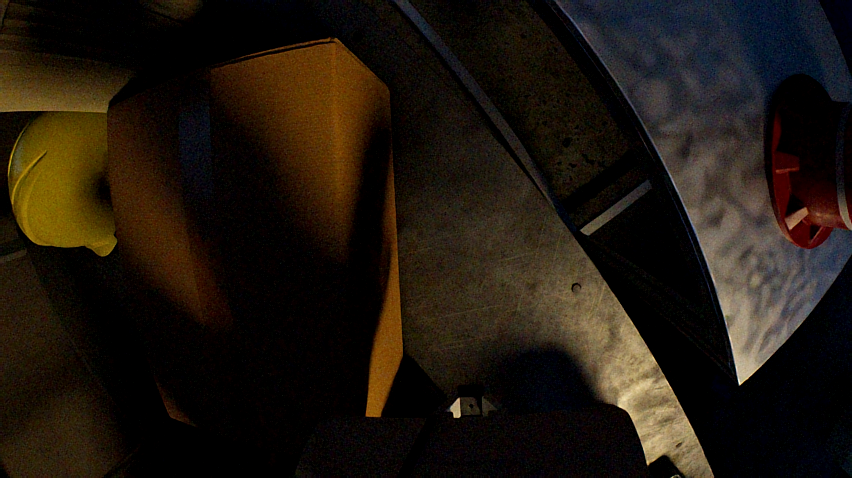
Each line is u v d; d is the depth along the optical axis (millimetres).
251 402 234
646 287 547
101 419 384
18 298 346
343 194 189
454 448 166
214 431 254
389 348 296
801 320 247
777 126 208
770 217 238
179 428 435
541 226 316
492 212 321
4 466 165
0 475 149
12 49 88
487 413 217
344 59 183
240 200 196
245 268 206
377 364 256
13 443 204
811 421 1068
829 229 209
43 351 351
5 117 424
